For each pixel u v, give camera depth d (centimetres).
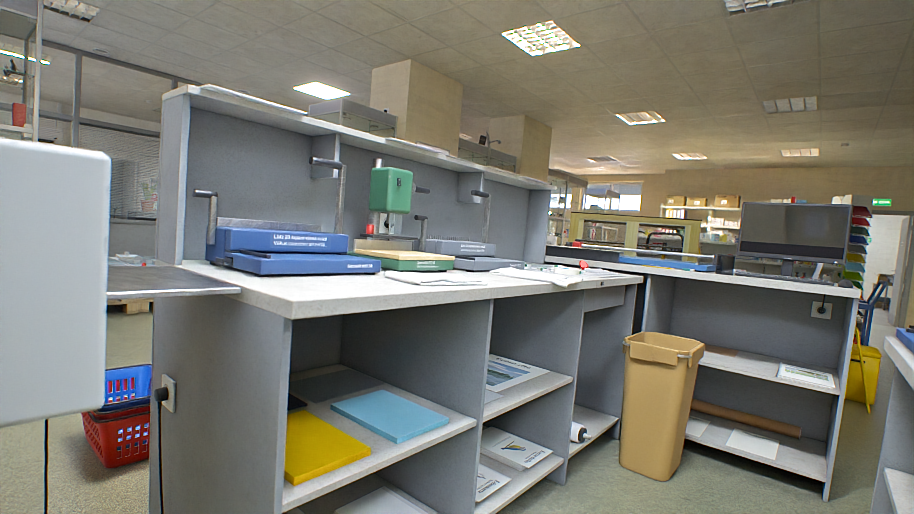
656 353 200.6
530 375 188.4
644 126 702.5
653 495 191.3
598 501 183.9
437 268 159.7
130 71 628.4
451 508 145.4
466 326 141.6
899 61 397.3
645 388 205.6
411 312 157.0
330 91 654.7
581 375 258.3
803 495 199.3
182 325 116.2
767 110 576.5
